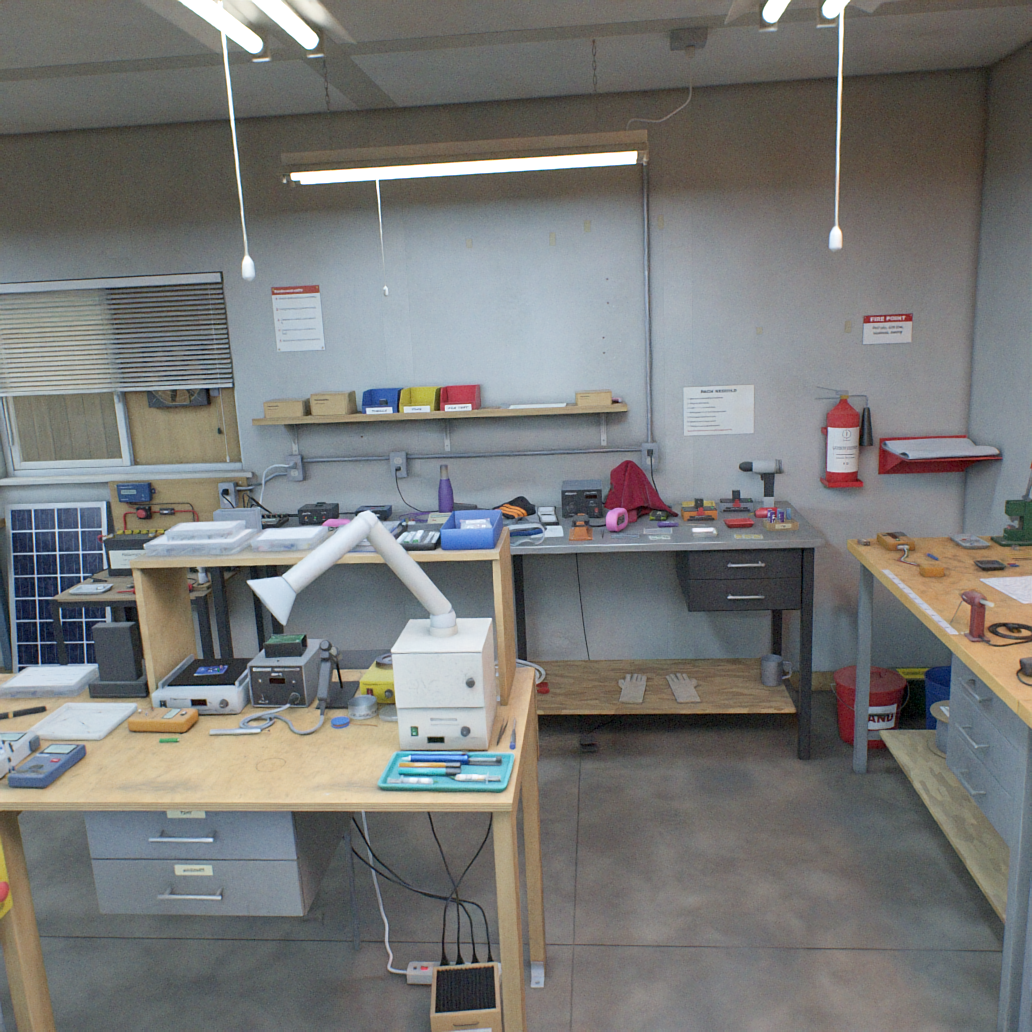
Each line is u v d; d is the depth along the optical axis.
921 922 2.672
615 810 3.341
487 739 1.974
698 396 4.030
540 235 3.942
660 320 3.977
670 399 4.046
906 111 3.718
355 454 4.220
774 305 3.924
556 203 3.908
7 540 4.392
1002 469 3.637
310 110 3.853
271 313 4.111
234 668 2.348
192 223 4.054
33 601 4.395
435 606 1.982
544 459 4.152
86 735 2.120
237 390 4.201
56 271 4.151
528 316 4.020
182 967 2.634
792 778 3.503
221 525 2.273
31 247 4.137
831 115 3.745
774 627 4.139
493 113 3.851
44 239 4.124
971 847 2.713
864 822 3.190
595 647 4.326
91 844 1.917
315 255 4.040
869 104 3.724
